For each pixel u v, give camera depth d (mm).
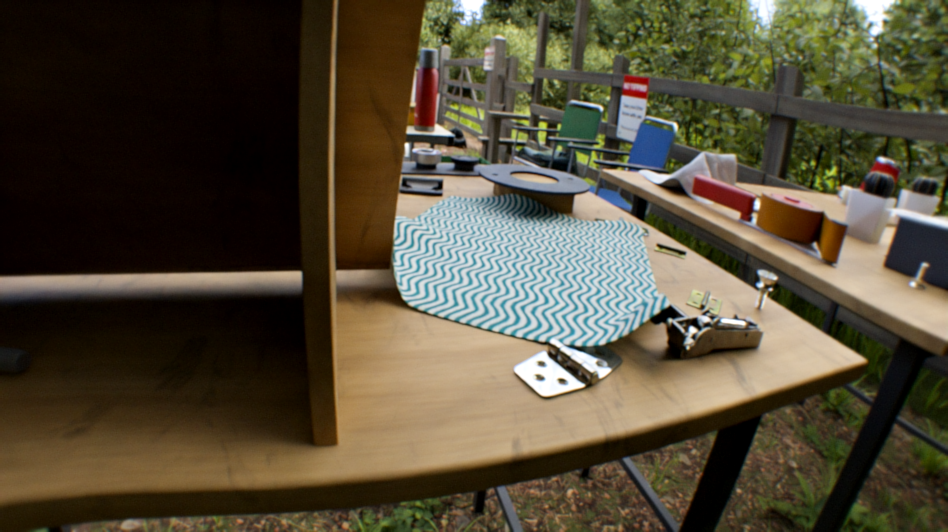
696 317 305
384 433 208
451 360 270
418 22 214
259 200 275
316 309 173
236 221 283
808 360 298
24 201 225
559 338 300
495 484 204
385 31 214
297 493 174
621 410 239
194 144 232
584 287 384
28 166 210
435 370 259
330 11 142
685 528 385
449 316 316
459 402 235
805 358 301
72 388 193
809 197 1085
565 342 294
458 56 14251
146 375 214
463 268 395
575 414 233
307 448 191
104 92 194
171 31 183
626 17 18697
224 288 316
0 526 140
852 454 491
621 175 951
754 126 2112
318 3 140
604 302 360
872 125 1423
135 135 216
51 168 215
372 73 230
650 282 409
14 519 140
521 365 268
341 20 204
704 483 366
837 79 1853
